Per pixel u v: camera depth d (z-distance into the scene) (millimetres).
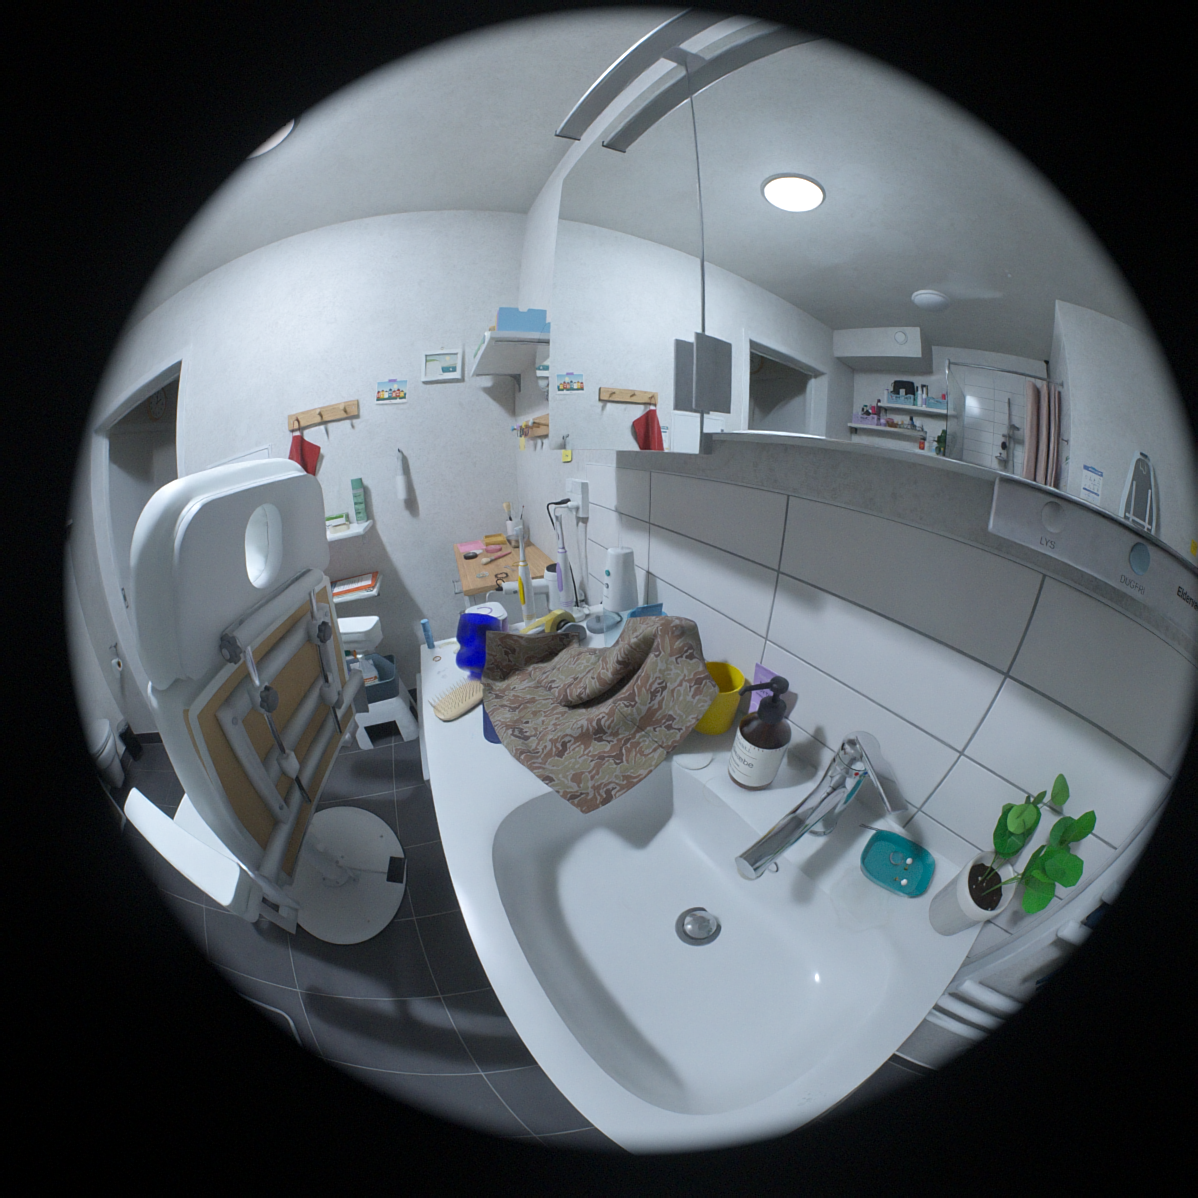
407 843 874
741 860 225
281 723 392
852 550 334
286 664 431
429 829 960
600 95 152
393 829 910
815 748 409
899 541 284
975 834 190
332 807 885
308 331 777
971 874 149
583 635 733
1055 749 129
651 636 478
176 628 147
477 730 476
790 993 174
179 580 148
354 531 1069
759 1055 91
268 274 472
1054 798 107
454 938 583
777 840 231
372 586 1182
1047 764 133
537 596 1143
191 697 167
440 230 887
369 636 775
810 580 389
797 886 273
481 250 1044
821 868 267
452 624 1636
